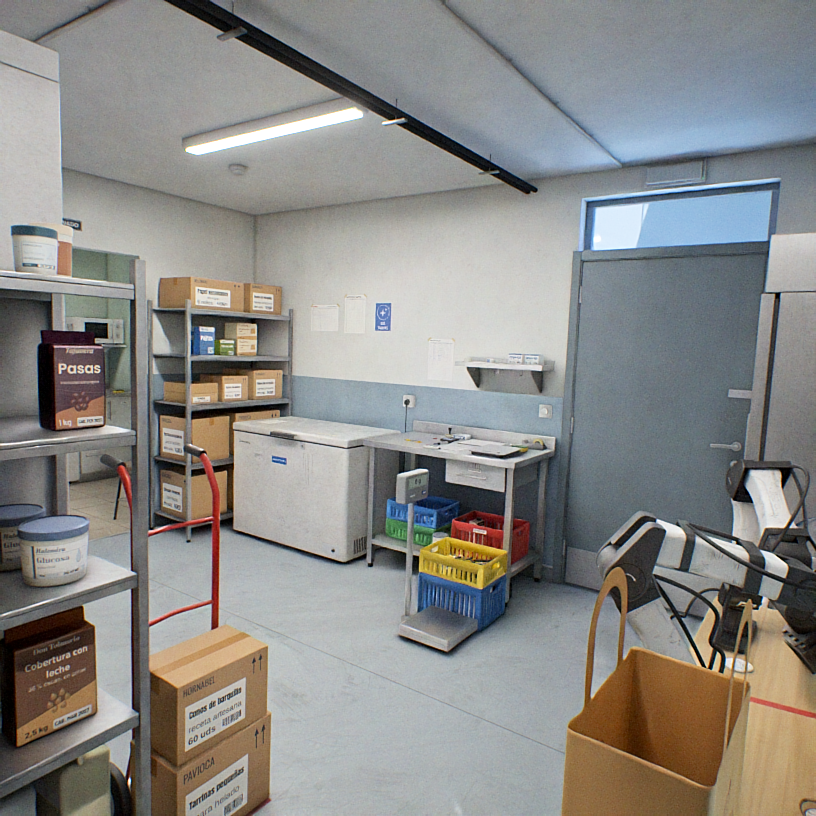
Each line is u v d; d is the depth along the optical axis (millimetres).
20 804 1437
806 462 2133
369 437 4258
